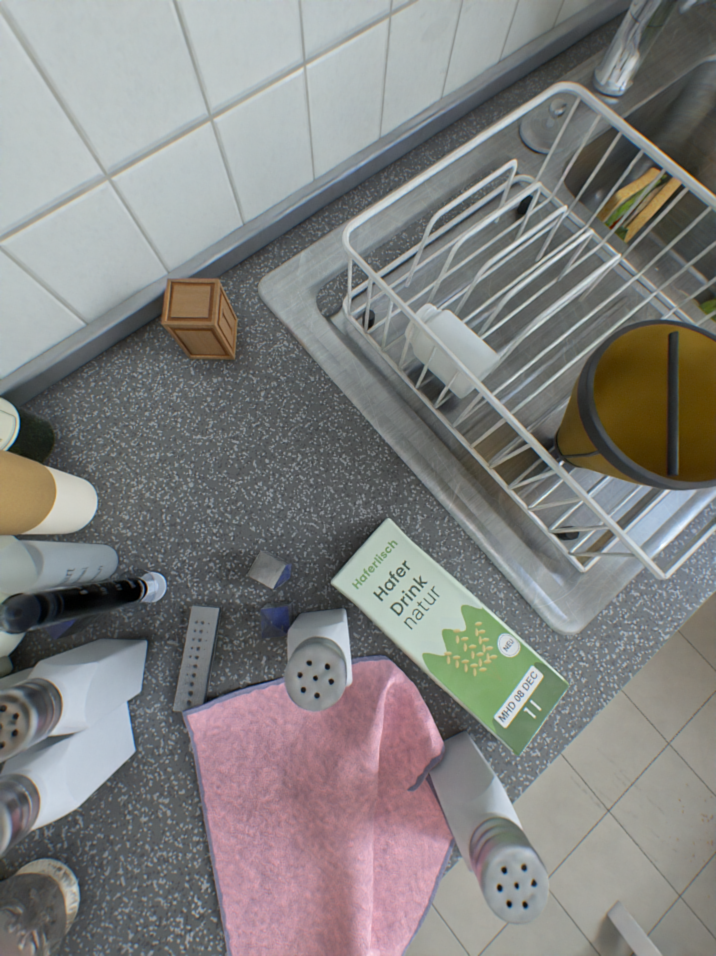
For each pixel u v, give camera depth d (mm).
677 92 427
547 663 260
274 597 283
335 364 320
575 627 280
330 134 314
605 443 205
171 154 249
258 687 267
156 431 308
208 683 268
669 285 345
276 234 343
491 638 261
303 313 331
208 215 300
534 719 250
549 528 285
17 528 232
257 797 254
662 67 401
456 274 350
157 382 317
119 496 297
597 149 405
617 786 1060
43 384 306
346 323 337
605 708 1101
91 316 302
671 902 1007
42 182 217
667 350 222
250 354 324
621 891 1009
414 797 256
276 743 261
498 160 371
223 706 263
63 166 217
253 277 340
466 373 232
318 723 262
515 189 372
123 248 276
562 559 298
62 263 257
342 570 268
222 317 290
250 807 253
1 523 217
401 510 299
